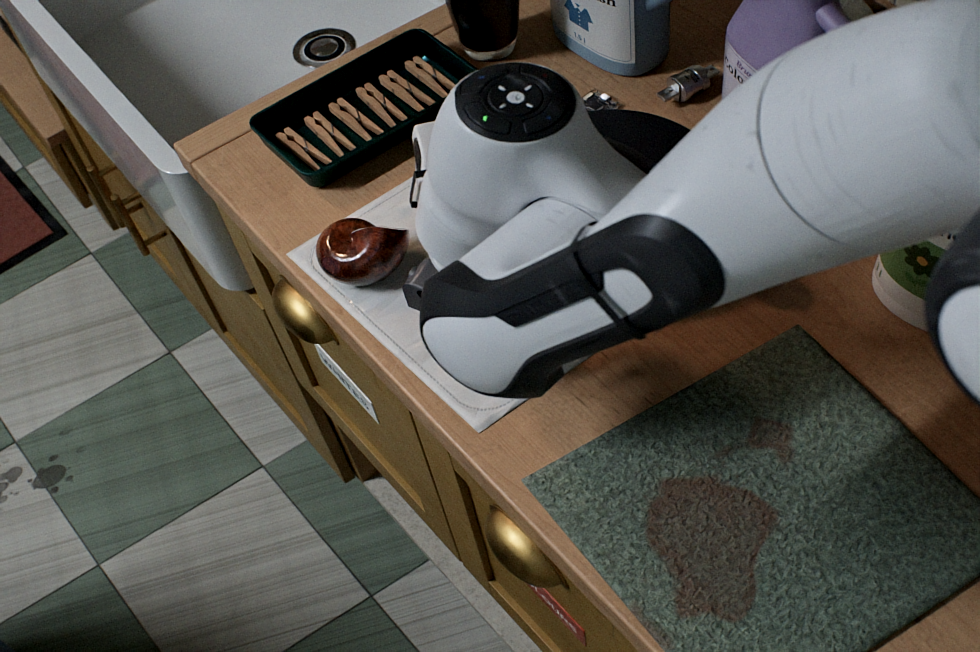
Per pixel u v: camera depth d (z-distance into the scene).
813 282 1.139
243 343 1.972
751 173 0.581
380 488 1.924
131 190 1.883
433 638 1.904
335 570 1.979
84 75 1.430
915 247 1.032
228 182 1.262
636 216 0.625
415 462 1.313
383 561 1.982
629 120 1.207
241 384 2.190
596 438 1.061
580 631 1.202
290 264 1.197
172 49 1.753
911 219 0.539
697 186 0.605
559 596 1.186
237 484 2.079
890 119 0.505
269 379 1.984
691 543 1.002
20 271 2.374
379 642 1.906
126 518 2.058
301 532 2.021
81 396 2.201
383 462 1.518
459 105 0.777
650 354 1.110
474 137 0.768
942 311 0.464
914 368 1.080
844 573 0.976
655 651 0.958
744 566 0.987
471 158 0.782
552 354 0.721
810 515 1.007
